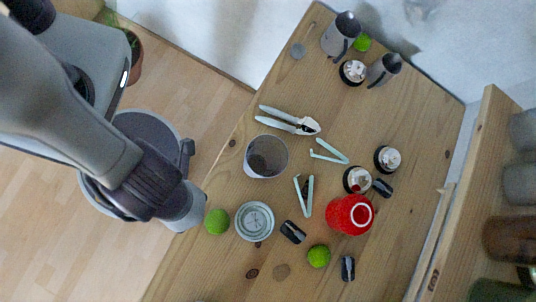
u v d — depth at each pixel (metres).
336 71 0.852
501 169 0.431
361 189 0.763
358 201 0.701
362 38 0.831
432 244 0.676
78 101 0.197
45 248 1.353
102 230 1.435
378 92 0.873
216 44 1.445
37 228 1.360
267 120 0.753
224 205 0.719
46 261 1.343
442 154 0.891
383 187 0.794
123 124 1.322
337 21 0.806
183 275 0.669
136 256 1.452
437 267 0.383
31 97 0.156
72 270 1.366
